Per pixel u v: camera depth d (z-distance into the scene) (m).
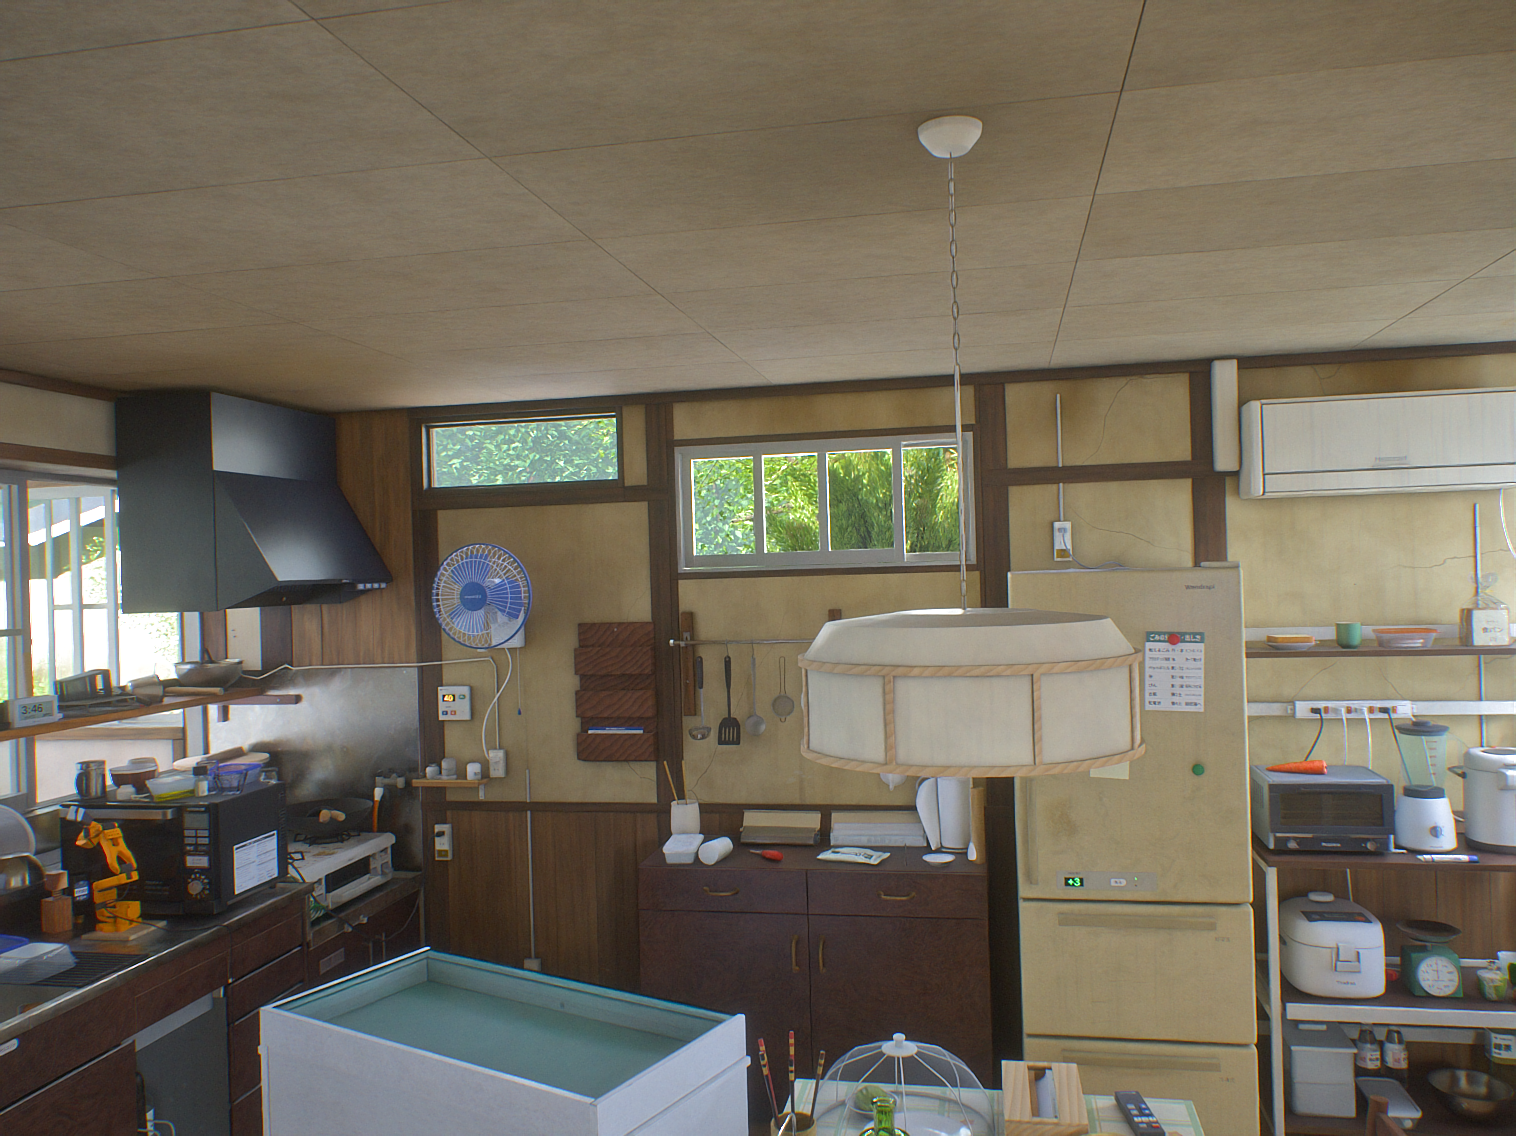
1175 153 1.925
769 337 3.354
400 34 1.422
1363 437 3.684
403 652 4.551
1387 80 1.652
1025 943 3.363
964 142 1.756
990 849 4.115
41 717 3.632
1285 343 3.699
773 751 4.269
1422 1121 3.491
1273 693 3.936
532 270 2.540
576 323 3.090
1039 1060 3.357
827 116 1.722
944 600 4.146
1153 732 3.292
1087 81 1.624
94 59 1.465
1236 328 3.430
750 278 2.667
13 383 3.520
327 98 1.604
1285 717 3.929
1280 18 1.450
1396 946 3.866
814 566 4.253
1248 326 3.405
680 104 1.661
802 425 4.242
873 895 3.735
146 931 3.305
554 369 3.771
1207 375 3.966
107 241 2.234
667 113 1.692
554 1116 1.904
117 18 1.361
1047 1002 3.352
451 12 1.371
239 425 4.011
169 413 3.898
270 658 4.658
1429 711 3.794
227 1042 3.417
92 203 2.011
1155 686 3.290
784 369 3.902
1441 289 2.995
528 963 4.431
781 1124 2.079
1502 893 3.803
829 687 1.656
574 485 4.408
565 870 4.427
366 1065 2.152
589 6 1.366
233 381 3.814
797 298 2.879
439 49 1.466
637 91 1.612
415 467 4.532
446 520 4.514
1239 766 3.248
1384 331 3.547
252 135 1.728
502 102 1.635
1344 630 3.707
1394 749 3.864
